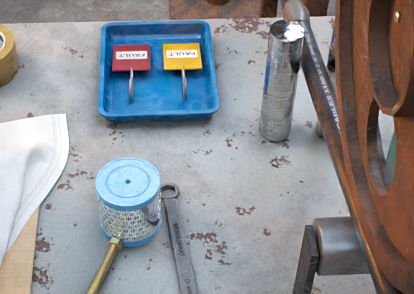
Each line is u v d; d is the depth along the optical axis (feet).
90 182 3.333
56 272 3.012
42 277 2.995
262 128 3.501
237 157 3.451
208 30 3.942
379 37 2.191
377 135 2.540
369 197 2.394
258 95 3.734
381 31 2.186
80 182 3.332
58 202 3.254
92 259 3.057
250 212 3.236
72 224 3.175
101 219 3.073
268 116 3.419
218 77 3.819
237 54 3.943
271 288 2.980
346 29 2.582
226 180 3.356
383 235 2.241
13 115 3.608
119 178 3.019
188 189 3.316
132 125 3.577
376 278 2.276
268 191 3.317
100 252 3.081
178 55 3.859
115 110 3.630
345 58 2.590
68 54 3.918
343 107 2.570
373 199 2.382
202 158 3.442
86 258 3.060
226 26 4.101
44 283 2.977
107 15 7.705
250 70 3.860
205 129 3.568
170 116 3.554
